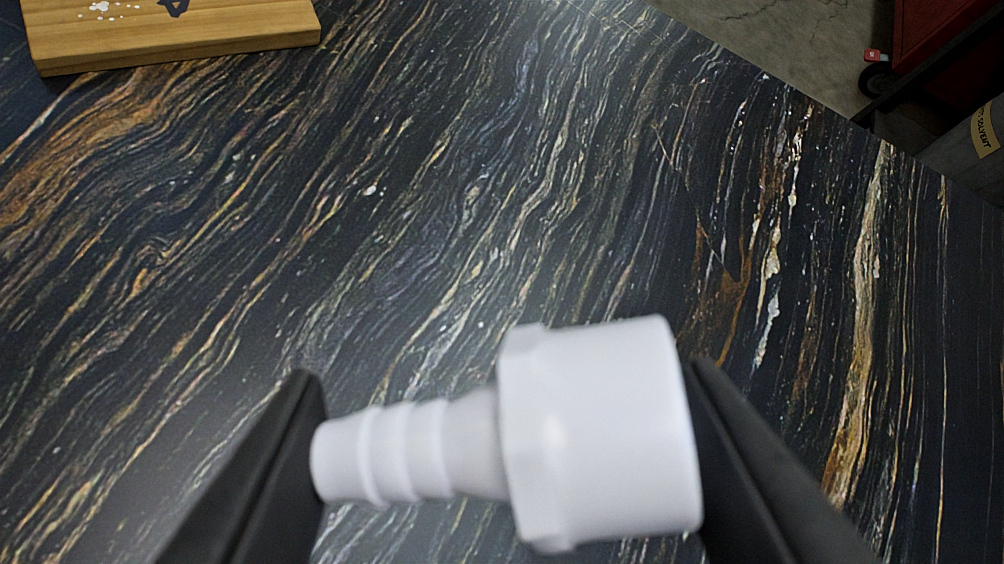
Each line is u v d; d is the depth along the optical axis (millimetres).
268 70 452
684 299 484
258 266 396
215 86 435
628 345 82
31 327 345
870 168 611
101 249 372
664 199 516
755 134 579
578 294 458
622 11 589
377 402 386
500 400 81
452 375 407
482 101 499
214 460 348
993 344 570
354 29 489
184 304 374
